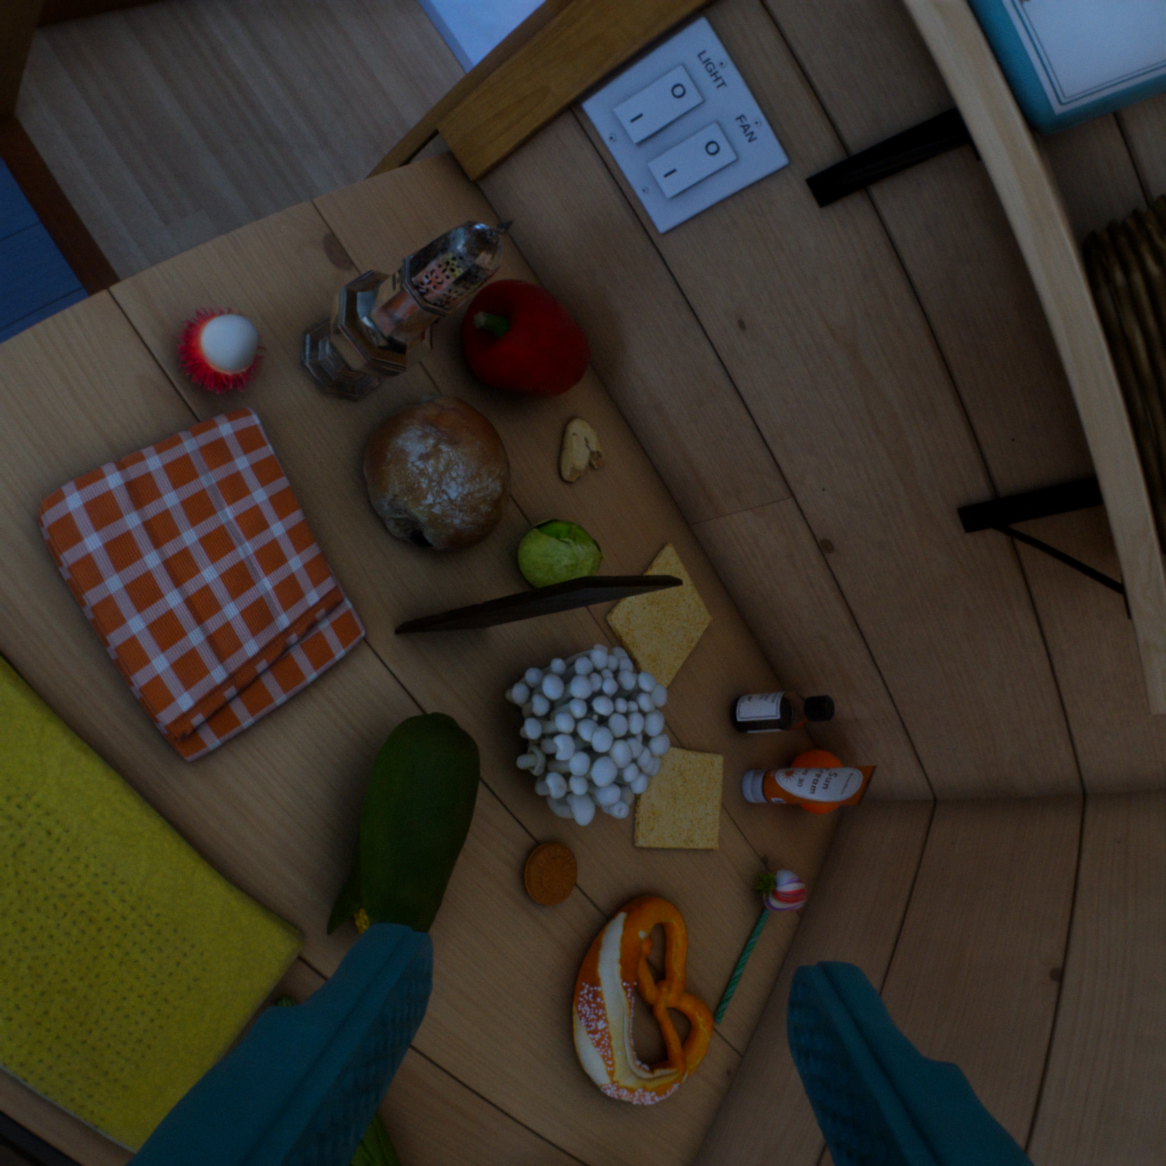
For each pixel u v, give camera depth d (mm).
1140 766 598
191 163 1268
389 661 452
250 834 369
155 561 342
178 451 358
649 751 494
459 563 504
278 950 355
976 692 650
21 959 265
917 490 560
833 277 489
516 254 594
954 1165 60
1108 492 320
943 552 581
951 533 567
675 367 602
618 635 601
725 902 649
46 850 286
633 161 497
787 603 702
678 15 407
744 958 648
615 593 387
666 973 568
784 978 689
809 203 464
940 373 493
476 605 404
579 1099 490
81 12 1080
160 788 340
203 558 360
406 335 405
